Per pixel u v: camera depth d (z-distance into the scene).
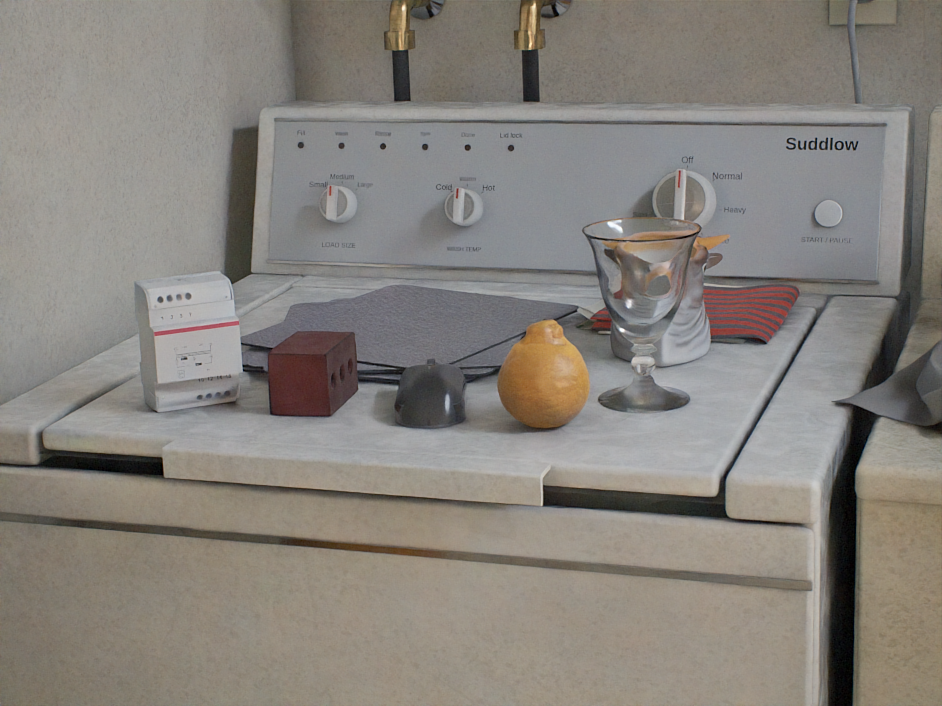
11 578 1.518
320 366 1.463
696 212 1.824
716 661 1.340
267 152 1.999
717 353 1.615
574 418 1.446
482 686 1.406
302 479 1.380
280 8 2.148
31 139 1.653
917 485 1.299
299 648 1.448
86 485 1.472
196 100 1.956
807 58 2.004
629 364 1.591
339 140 1.971
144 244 1.862
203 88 1.970
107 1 1.769
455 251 1.927
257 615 1.453
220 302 1.495
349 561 1.414
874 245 1.795
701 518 1.320
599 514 1.341
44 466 1.492
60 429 1.471
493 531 1.369
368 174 1.960
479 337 1.639
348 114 1.972
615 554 1.343
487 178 1.919
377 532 1.400
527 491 1.325
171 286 1.482
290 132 1.989
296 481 1.382
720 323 1.667
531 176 1.904
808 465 1.315
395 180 1.950
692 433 1.398
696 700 1.353
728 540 1.313
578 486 1.341
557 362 1.398
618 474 1.328
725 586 1.323
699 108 1.876
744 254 1.834
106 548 1.481
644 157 1.868
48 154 1.682
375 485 1.362
